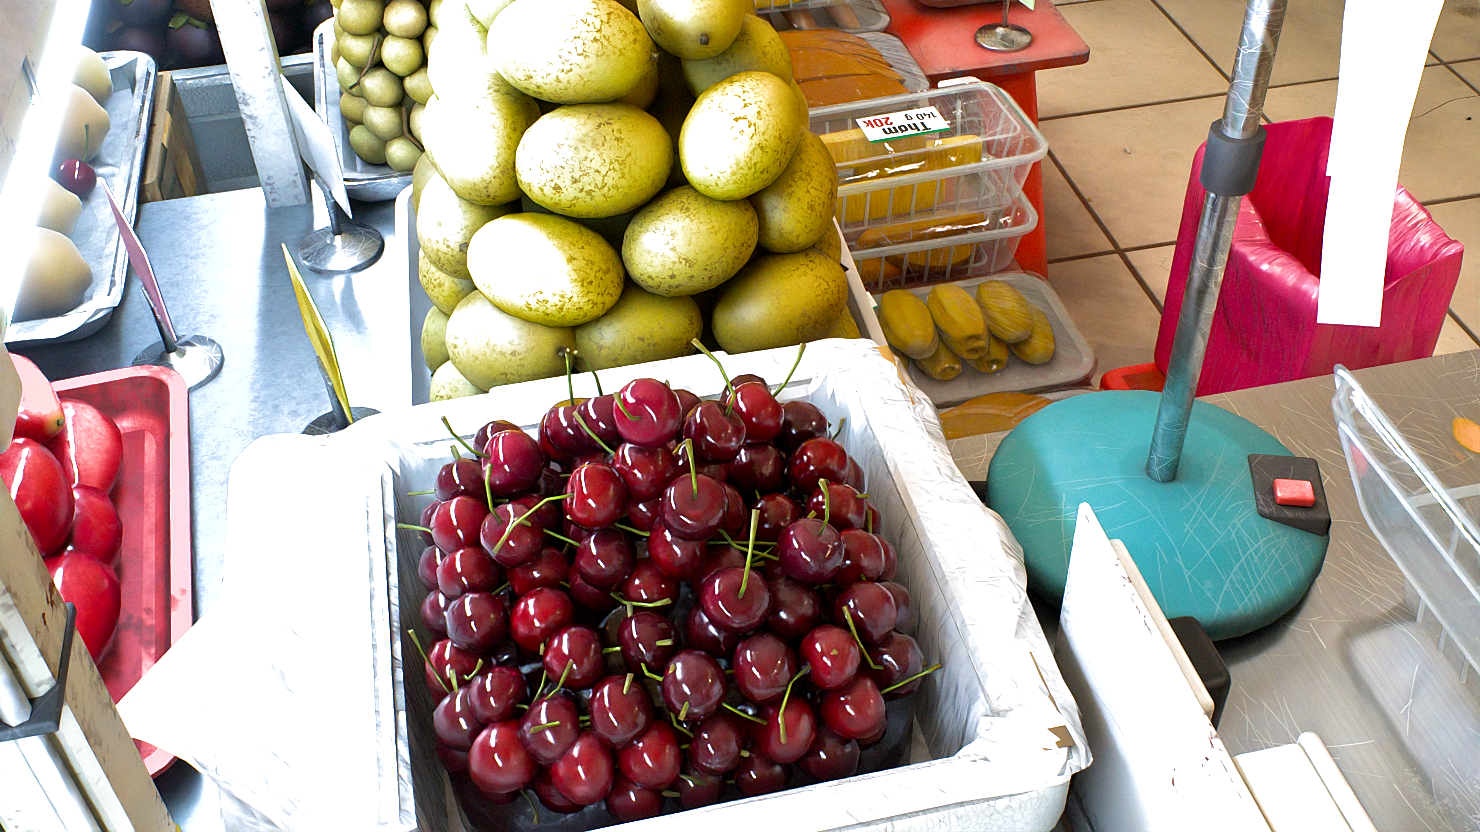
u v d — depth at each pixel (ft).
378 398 2.859
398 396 2.743
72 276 2.982
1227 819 1.594
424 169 2.842
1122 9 7.076
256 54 3.125
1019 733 1.829
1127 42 6.830
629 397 1.827
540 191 2.359
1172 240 5.652
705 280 2.438
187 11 3.960
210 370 2.914
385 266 3.185
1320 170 3.309
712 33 2.403
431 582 2.042
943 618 2.010
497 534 1.886
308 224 3.315
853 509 2.003
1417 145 6.106
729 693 1.915
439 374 2.646
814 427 2.129
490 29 2.355
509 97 2.413
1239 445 2.444
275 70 3.164
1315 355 2.973
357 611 2.003
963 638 1.961
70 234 3.191
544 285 2.380
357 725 1.863
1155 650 1.714
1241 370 3.263
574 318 2.429
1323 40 6.795
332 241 3.196
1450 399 2.669
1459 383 2.701
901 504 2.163
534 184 2.352
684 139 2.387
